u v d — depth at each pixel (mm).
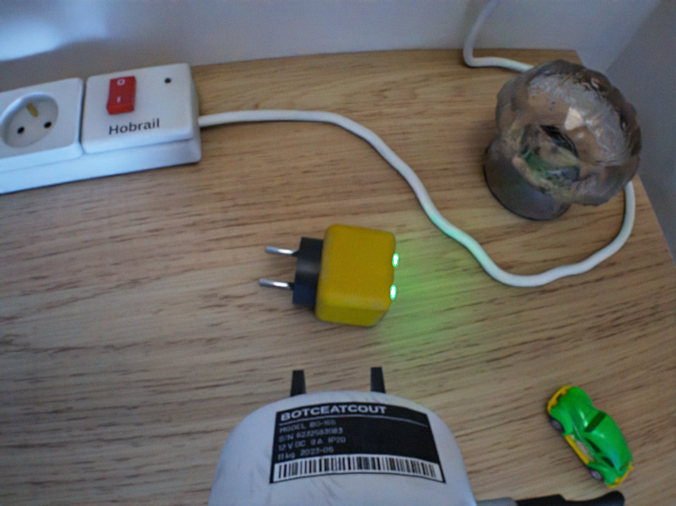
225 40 305
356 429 115
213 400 240
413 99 331
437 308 274
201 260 267
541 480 243
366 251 230
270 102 314
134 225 270
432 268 284
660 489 247
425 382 257
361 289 223
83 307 248
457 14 323
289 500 96
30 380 228
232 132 302
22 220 261
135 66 306
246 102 312
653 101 366
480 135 326
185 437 231
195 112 276
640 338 284
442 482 106
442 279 282
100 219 268
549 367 269
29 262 252
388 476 102
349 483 99
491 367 265
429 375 259
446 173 310
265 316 260
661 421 264
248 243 275
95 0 245
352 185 298
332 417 118
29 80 287
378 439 112
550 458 249
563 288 290
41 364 233
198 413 236
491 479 241
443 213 299
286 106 315
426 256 286
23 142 247
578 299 288
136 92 258
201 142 296
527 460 247
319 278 227
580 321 283
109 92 252
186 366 244
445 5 313
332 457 106
